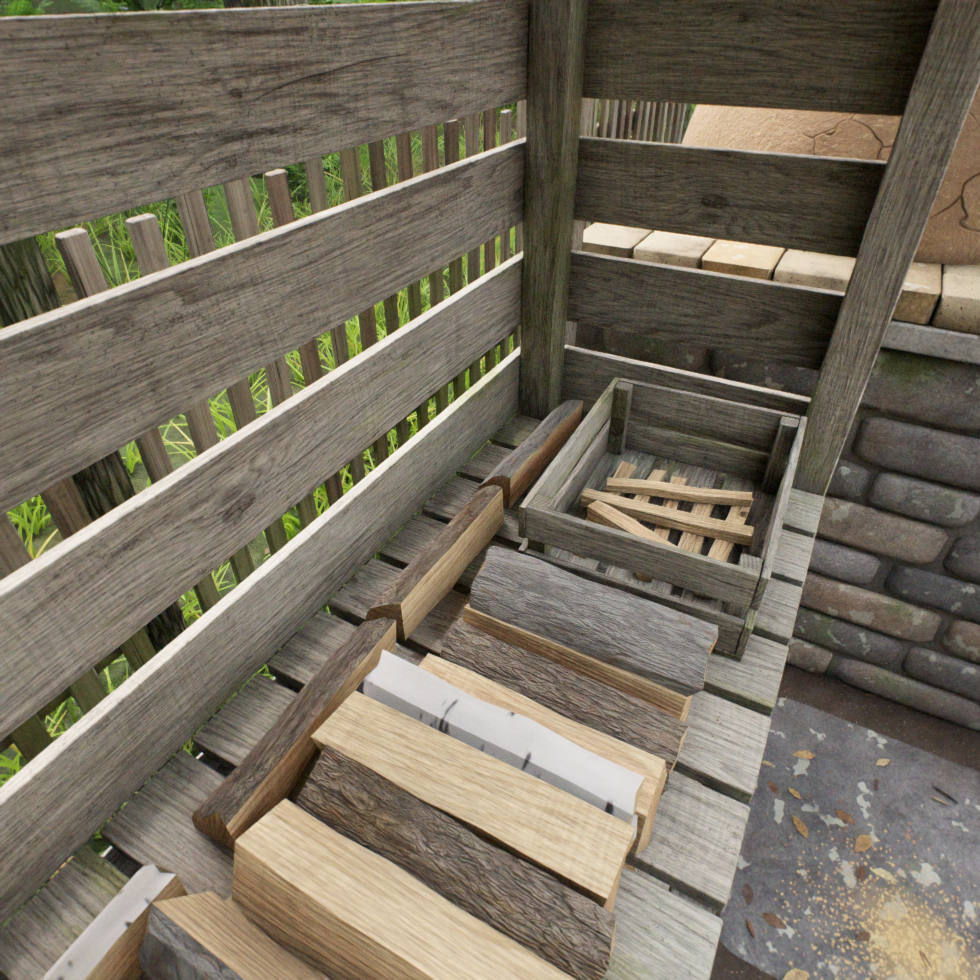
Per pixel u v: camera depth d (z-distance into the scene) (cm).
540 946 44.2
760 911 114.3
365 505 85.8
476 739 55.4
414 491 96.1
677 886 58.2
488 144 187.4
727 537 87.9
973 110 102.0
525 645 72.0
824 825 125.8
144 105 46.3
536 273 105.1
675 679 64.8
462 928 44.8
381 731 55.0
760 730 68.9
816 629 146.7
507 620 72.2
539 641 70.8
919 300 102.8
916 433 114.8
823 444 97.2
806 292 93.1
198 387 57.3
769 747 138.8
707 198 92.9
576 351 116.0
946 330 103.2
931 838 123.7
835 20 76.5
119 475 113.8
